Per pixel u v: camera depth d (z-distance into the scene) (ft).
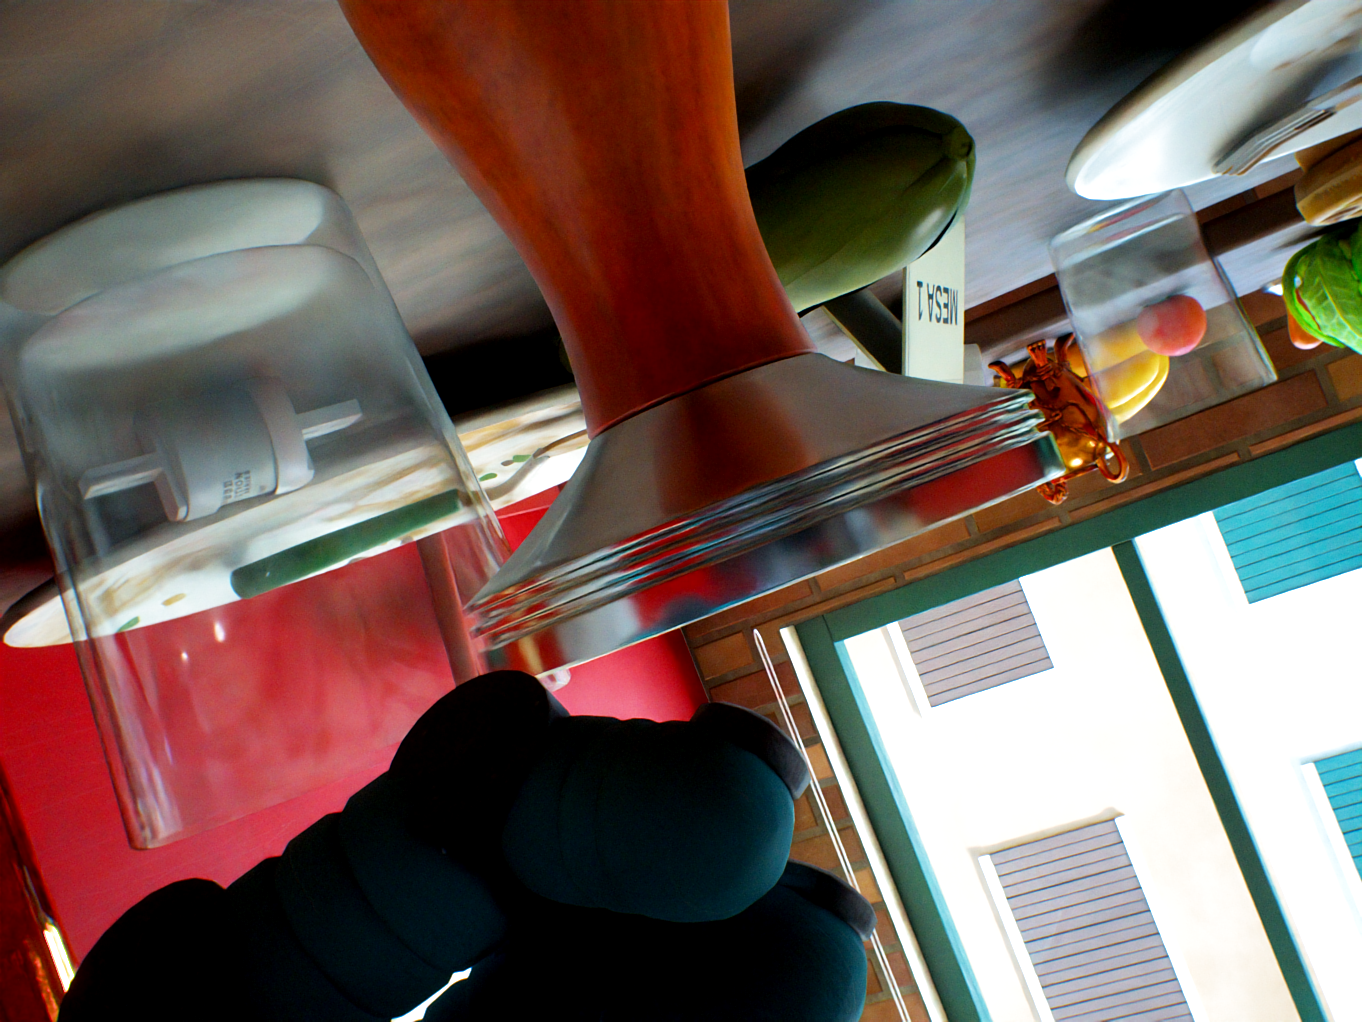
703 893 0.275
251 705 4.541
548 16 0.428
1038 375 4.152
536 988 0.320
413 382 1.471
